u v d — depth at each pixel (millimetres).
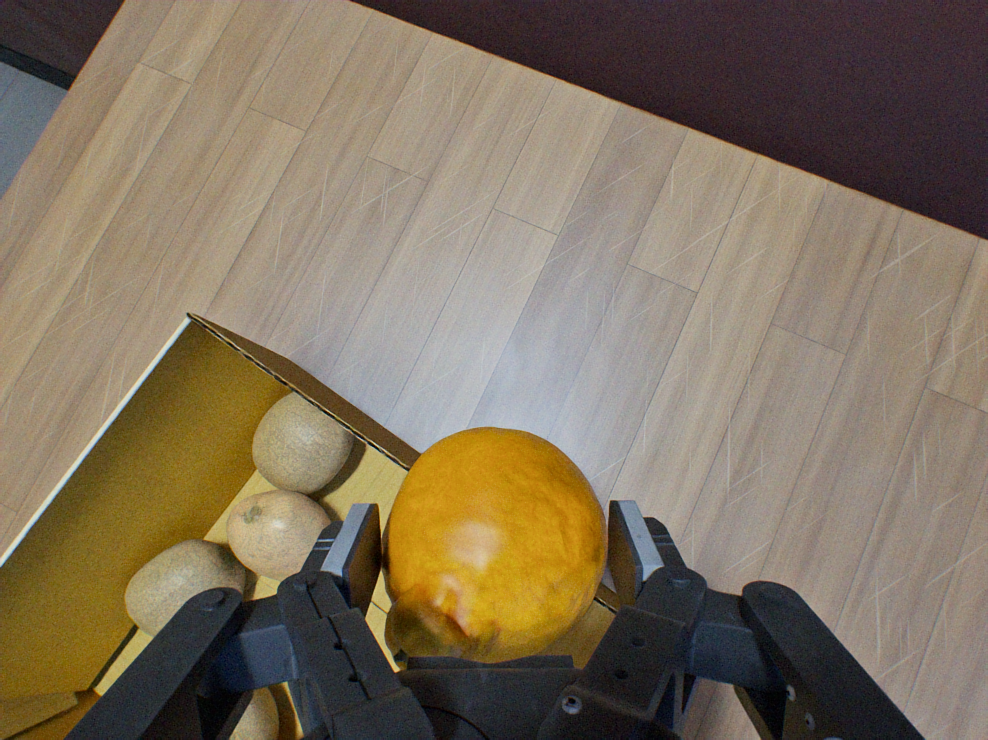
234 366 294
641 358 343
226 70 396
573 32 458
